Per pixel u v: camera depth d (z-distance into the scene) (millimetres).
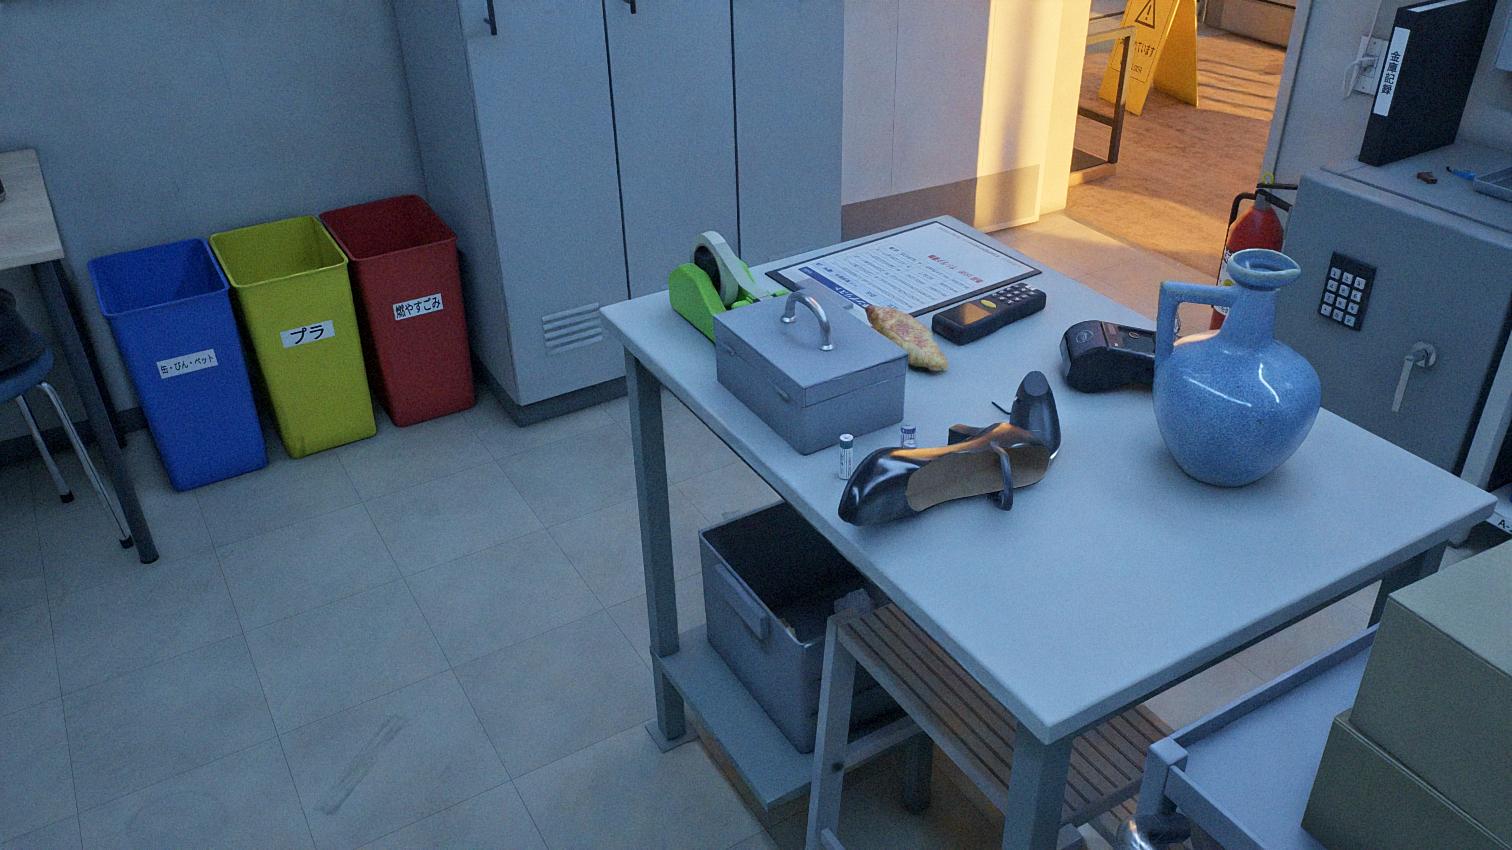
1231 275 1183
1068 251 3692
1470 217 2301
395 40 2824
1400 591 764
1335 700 986
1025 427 1310
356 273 2684
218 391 2629
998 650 1070
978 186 3701
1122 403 1417
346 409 2805
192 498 2679
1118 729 1387
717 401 1439
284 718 2113
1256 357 1204
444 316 2820
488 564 2461
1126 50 3998
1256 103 4839
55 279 2168
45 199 2299
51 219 2215
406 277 2725
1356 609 2298
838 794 1720
